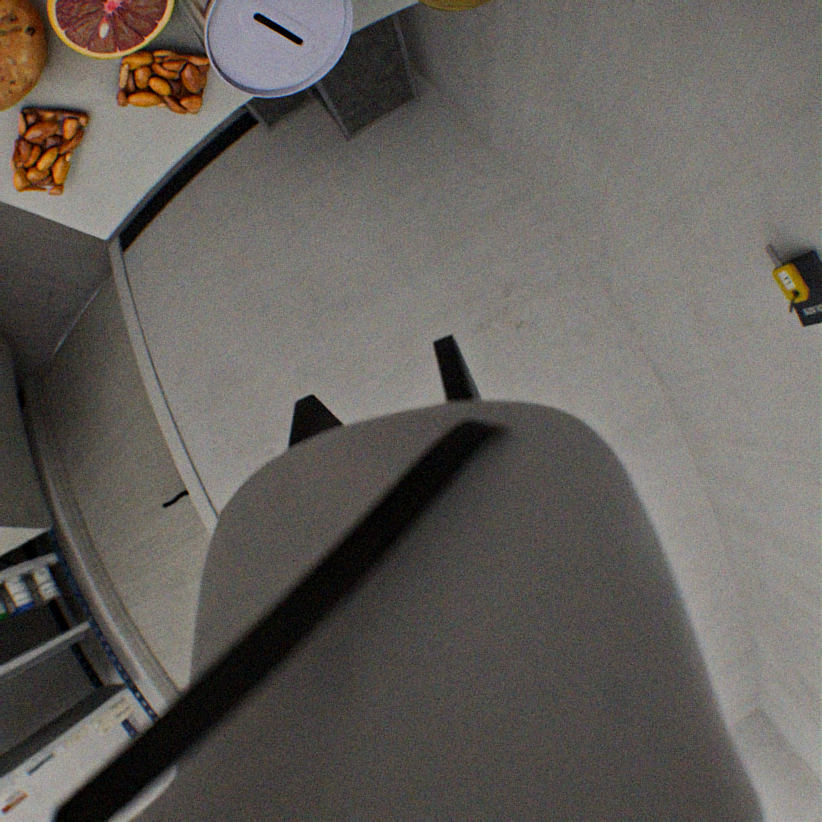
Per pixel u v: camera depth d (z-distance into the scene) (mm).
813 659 336
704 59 169
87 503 1154
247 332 856
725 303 360
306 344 823
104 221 230
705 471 618
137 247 948
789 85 117
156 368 930
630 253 516
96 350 1103
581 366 704
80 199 194
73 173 170
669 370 597
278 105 706
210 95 190
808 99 111
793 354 277
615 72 275
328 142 798
